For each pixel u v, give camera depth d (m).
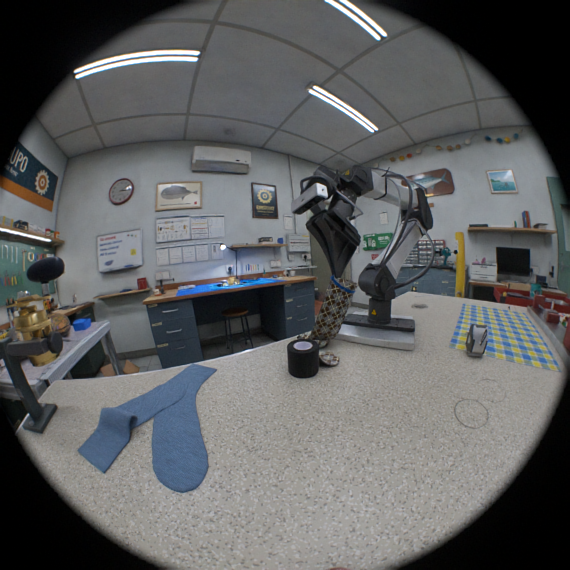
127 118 0.861
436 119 0.968
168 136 1.493
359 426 0.158
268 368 0.314
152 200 1.648
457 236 0.647
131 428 0.130
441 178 1.527
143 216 1.623
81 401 0.135
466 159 1.071
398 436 0.125
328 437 0.151
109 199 1.333
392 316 0.464
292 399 0.226
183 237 1.910
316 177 0.300
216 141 1.907
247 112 1.421
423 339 0.326
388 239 2.534
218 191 2.061
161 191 1.676
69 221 1.043
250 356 0.363
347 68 0.706
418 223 0.358
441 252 0.759
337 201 0.333
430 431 0.112
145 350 1.763
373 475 0.090
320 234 0.330
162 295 1.429
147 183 1.568
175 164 1.702
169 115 1.128
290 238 2.588
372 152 2.233
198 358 1.468
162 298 1.254
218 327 2.259
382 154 2.229
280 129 1.817
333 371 0.284
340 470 0.106
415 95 0.761
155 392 0.215
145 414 0.165
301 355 0.268
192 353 1.438
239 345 2.174
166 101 0.904
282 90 1.099
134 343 1.688
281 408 0.209
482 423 0.075
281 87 1.054
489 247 1.168
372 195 0.375
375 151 2.183
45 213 0.661
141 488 0.060
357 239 0.324
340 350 0.355
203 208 1.998
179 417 0.176
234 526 0.051
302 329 2.042
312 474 0.107
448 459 0.066
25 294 0.071
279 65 0.749
